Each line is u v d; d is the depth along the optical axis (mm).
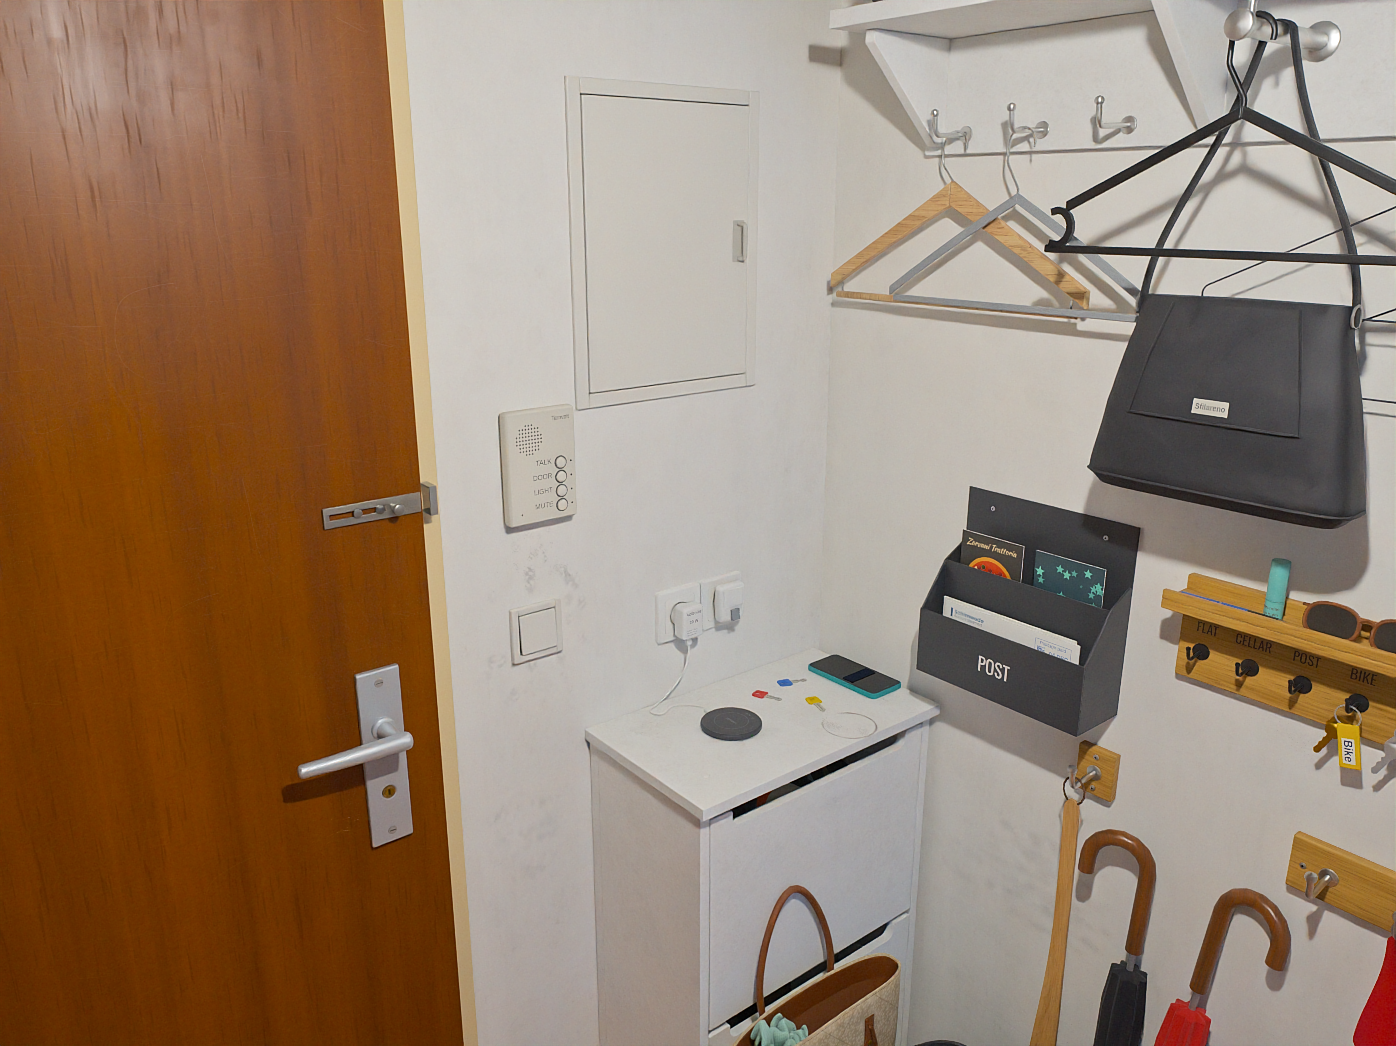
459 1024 1538
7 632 1061
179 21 1037
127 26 1011
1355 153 1106
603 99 1372
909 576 1700
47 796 1119
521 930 1609
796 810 1532
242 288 1128
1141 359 1183
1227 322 1109
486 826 1524
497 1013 1616
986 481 1549
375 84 1167
